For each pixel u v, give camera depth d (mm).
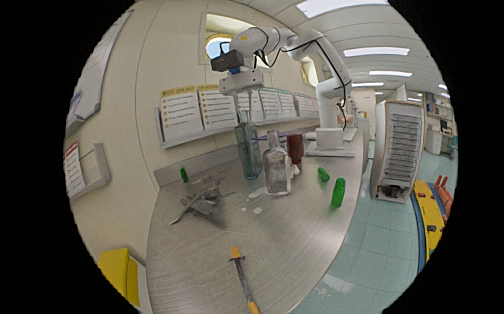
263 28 176
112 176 157
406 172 459
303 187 229
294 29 688
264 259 96
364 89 2433
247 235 135
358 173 218
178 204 214
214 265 86
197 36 279
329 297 188
